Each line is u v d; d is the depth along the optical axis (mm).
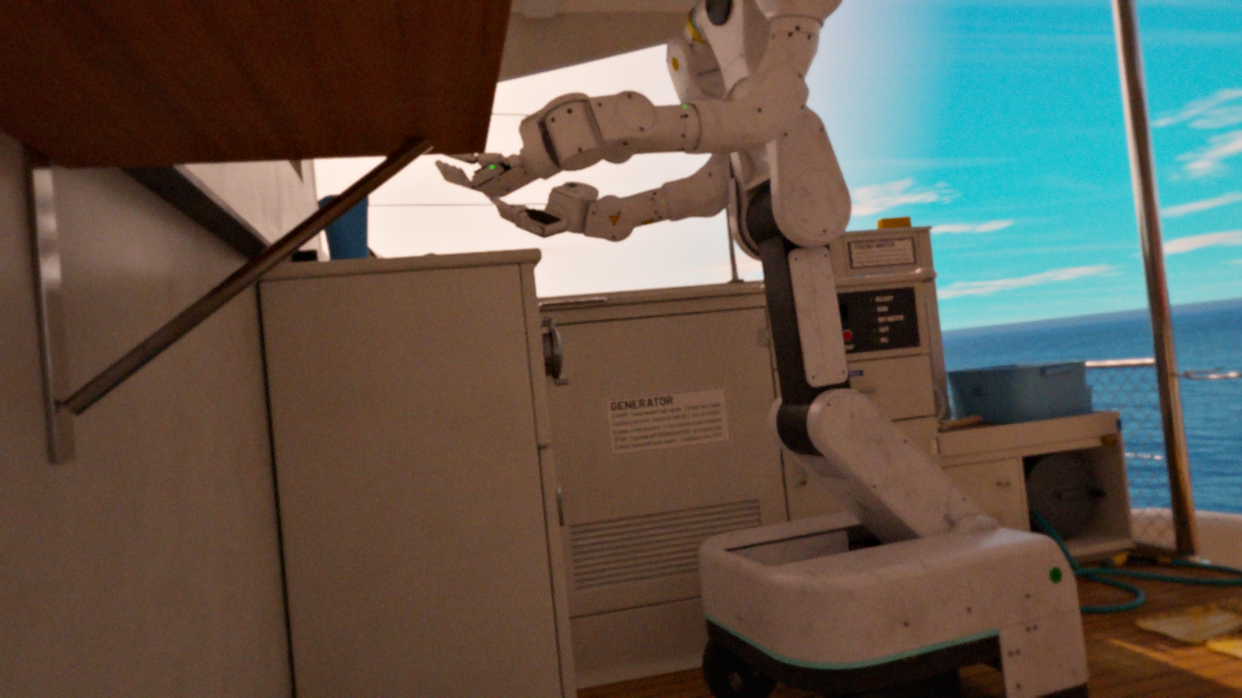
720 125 1317
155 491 613
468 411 1067
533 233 1638
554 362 1244
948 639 1401
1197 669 1760
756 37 1569
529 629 1072
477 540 1062
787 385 1638
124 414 568
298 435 1021
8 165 443
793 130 1530
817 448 1565
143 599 571
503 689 1061
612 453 2071
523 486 1078
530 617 1073
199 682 672
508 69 2855
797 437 1604
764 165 1638
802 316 1576
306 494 1020
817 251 1595
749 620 1505
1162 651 1873
